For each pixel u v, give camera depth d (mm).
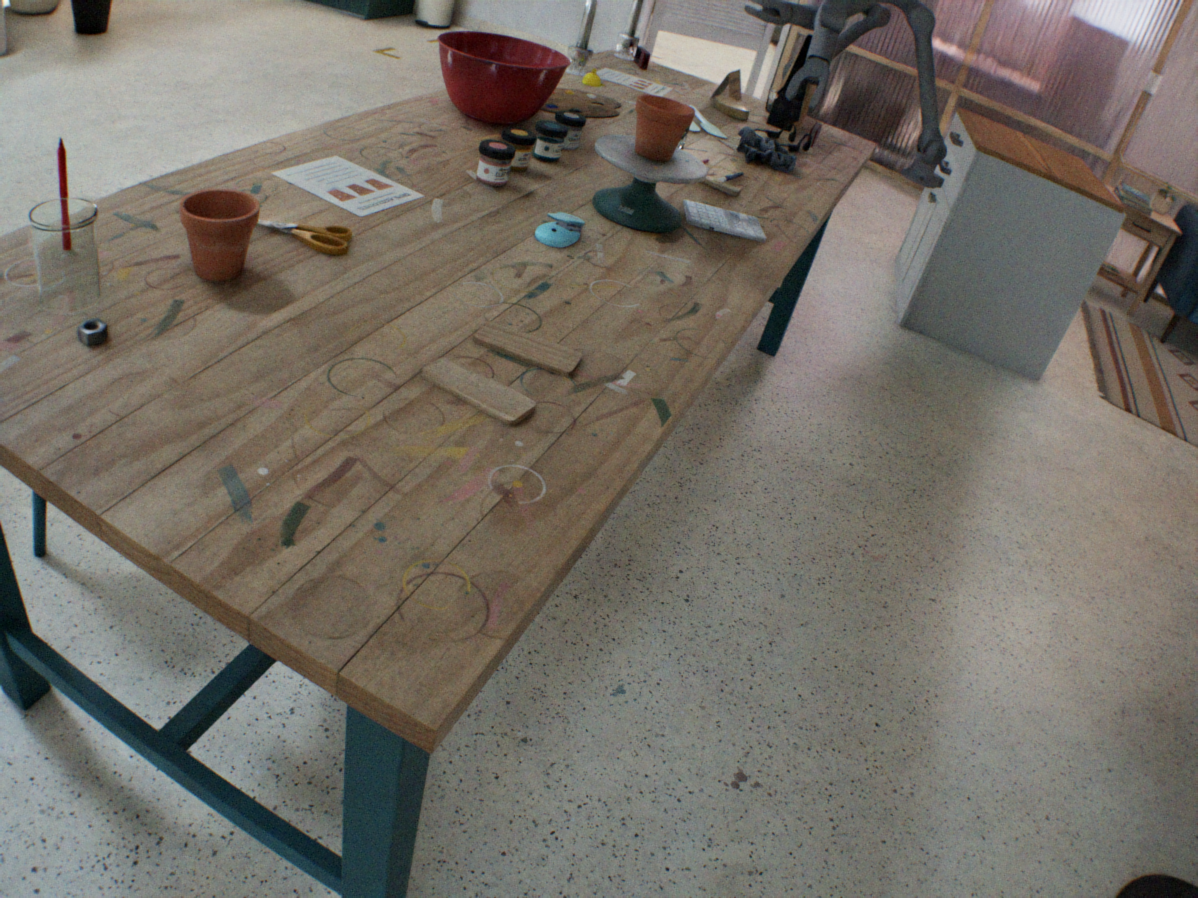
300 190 1311
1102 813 1618
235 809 1058
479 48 1839
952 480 2534
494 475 875
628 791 1469
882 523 2275
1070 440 2956
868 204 4613
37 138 3038
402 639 686
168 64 4051
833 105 5775
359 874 949
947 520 2358
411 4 5926
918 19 2012
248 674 1243
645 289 1293
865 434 2622
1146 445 3108
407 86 4432
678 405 1058
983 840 1518
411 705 638
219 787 1077
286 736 1391
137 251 1062
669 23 5496
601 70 2396
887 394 2867
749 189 1808
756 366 2797
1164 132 7637
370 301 1088
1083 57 4639
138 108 3476
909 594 2066
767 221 1671
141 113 3434
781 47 5118
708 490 2215
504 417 942
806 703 1719
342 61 4607
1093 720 1840
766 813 1488
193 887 1137
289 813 1281
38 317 900
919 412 2823
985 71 4798
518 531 819
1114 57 4566
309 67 4400
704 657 1762
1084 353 3706
